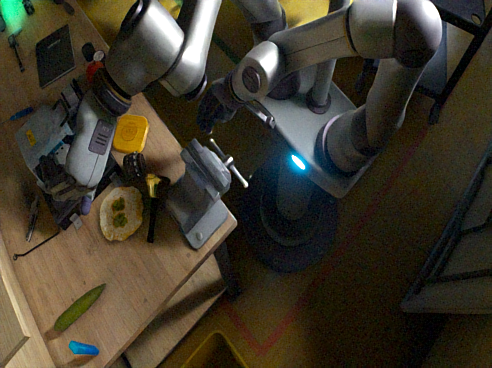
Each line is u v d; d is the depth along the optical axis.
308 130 1.052
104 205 0.917
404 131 1.996
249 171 1.914
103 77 0.423
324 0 2.390
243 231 1.795
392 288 1.673
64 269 0.863
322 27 0.558
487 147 1.955
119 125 1.003
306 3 2.377
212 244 0.886
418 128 2.003
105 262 0.871
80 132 0.431
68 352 0.787
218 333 1.289
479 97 2.092
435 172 1.897
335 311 1.643
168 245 0.886
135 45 0.404
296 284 1.695
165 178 0.886
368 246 1.754
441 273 1.504
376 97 0.663
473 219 1.561
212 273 1.472
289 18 2.323
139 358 1.347
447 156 1.934
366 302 1.654
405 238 1.764
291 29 0.618
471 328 1.173
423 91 1.888
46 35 1.174
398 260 1.723
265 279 1.706
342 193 1.017
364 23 0.496
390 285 1.679
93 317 0.820
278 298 1.672
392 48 0.494
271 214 1.675
